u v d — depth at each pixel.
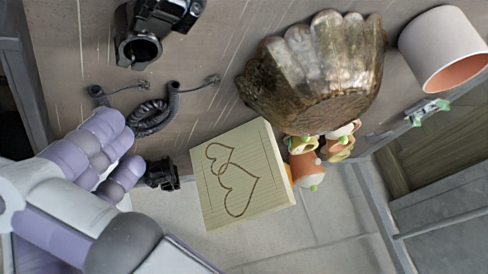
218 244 0.737
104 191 0.168
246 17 0.323
